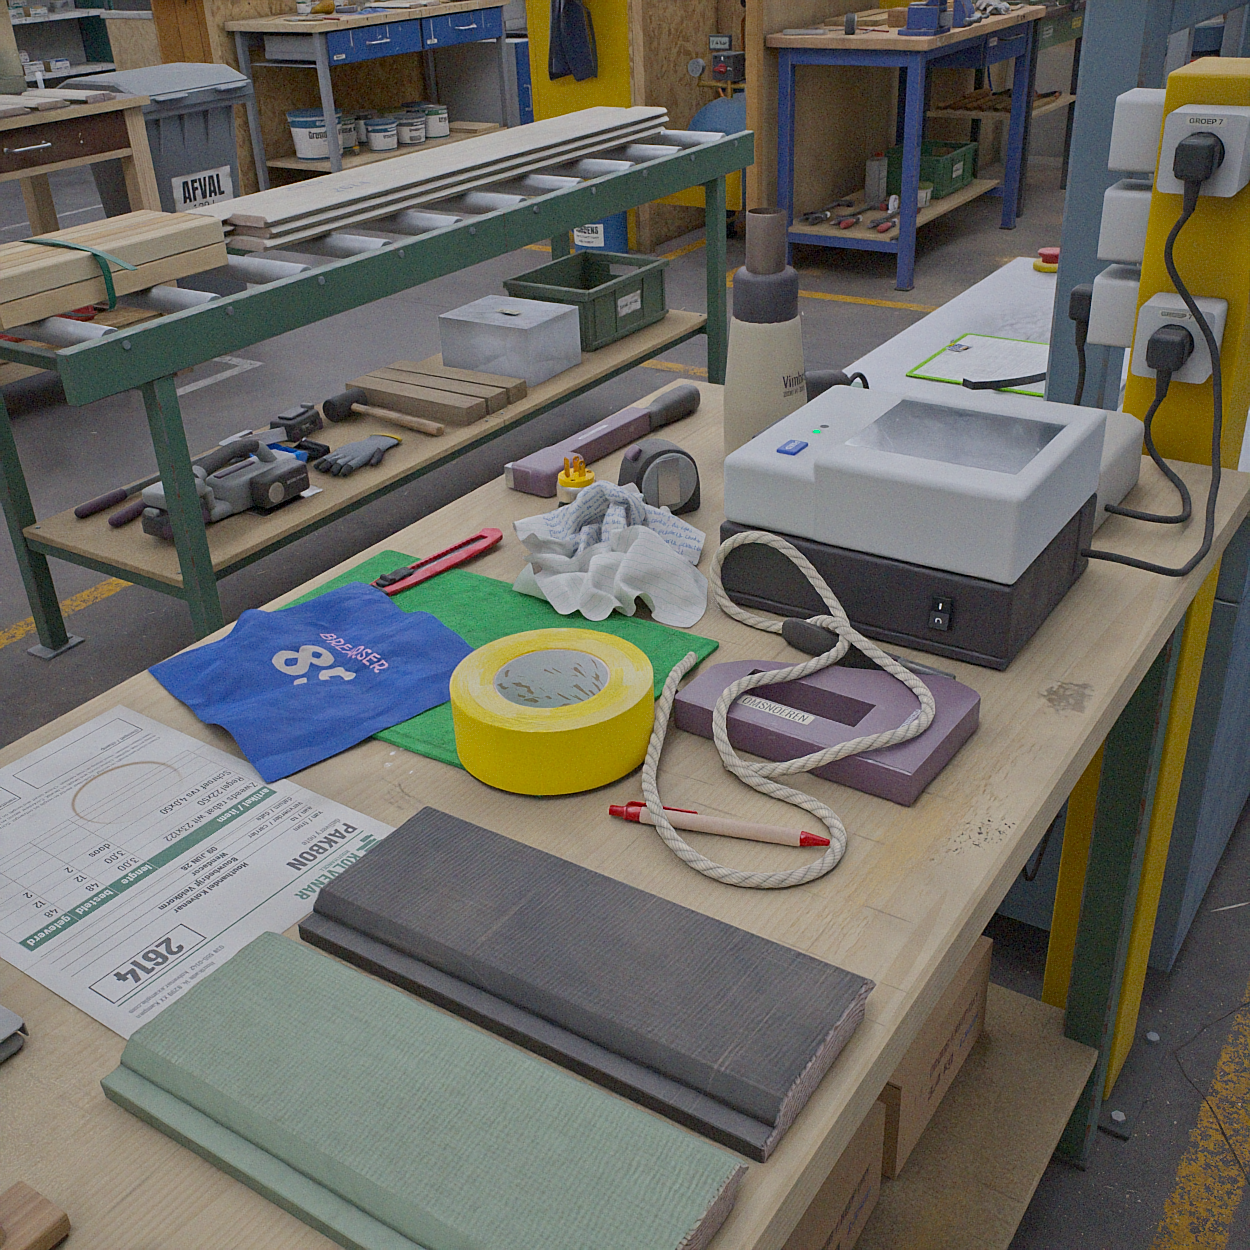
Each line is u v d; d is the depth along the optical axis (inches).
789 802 34.40
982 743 36.44
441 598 44.93
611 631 42.44
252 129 279.07
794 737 35.28
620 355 146.07
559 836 33.68
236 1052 26.59
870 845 32.84
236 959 28.93
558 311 140.35
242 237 109.63
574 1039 27.14
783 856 32.61
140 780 36.60
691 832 33.59
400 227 119.97
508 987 28.11
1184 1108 69.74
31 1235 23.44
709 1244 23.43
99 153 168.22
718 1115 25.32
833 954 29.58
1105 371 62.07
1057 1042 63.69
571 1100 25.17
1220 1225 63.69
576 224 129.05
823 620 40.03
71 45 372.88
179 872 33.04
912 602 40.15
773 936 30.17
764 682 37.26
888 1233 55.15
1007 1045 63.65
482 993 28.39
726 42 220.80
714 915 30.86
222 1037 26.96
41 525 112.38
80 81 179.50
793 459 41.27
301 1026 27.13
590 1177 23.66
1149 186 52.56
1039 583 40.56
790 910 30.90
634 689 35.60
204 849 33.80
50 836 34.56
